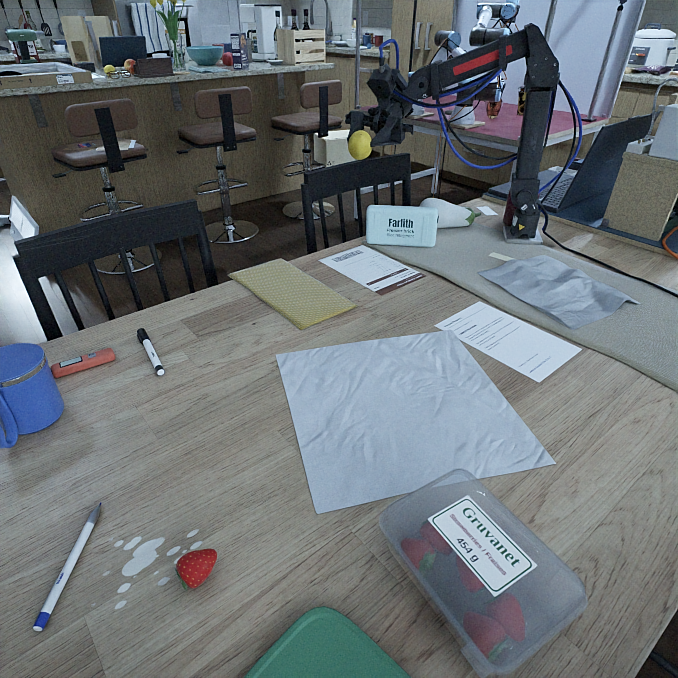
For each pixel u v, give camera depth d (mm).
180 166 3254
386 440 657
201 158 3321
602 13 2546
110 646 446
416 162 4230
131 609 474
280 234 3164
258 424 683
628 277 1046
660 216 1151
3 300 2453
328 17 5262
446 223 1242
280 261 1109
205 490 590
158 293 2514
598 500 578
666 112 1075
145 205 3223
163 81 2682
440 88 1062
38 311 954
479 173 3776
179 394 736
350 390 742
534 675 427
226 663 435
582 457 633
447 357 812
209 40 5294
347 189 1373
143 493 586
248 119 3410
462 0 3084
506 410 705
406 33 3829
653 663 1100
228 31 5377
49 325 972
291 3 5634
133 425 681
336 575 502
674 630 1158
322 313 921
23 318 2312
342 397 729
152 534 541
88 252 989
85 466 620
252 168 3603
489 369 787
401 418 692
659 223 1158
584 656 440
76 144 2492
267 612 471
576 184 1287
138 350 829
